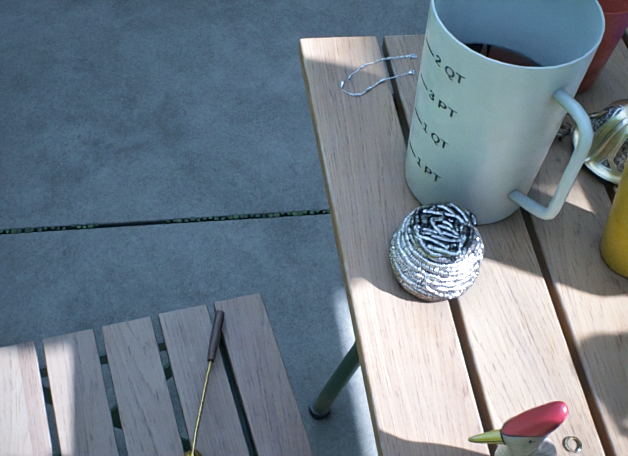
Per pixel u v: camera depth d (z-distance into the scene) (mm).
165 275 1717
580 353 816
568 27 823
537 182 929
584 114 740
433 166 850
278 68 2062
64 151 1872
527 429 651
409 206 897
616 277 867
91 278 1700
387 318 820
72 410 1057
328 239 1795
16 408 1053
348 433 1561
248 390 1089
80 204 1797
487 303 838
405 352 802
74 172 1842
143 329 1126
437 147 831
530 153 816
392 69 1011
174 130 1929
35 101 1945
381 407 769
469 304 836
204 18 2139
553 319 834
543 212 822
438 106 799
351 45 1025
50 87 1972
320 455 1534
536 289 852
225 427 1059
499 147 800
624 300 852
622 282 864
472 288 847
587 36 798
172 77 2019
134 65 2031
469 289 846
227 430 1057
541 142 812
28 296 1667
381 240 870
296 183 1871
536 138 801
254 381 1097
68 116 1928
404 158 933
